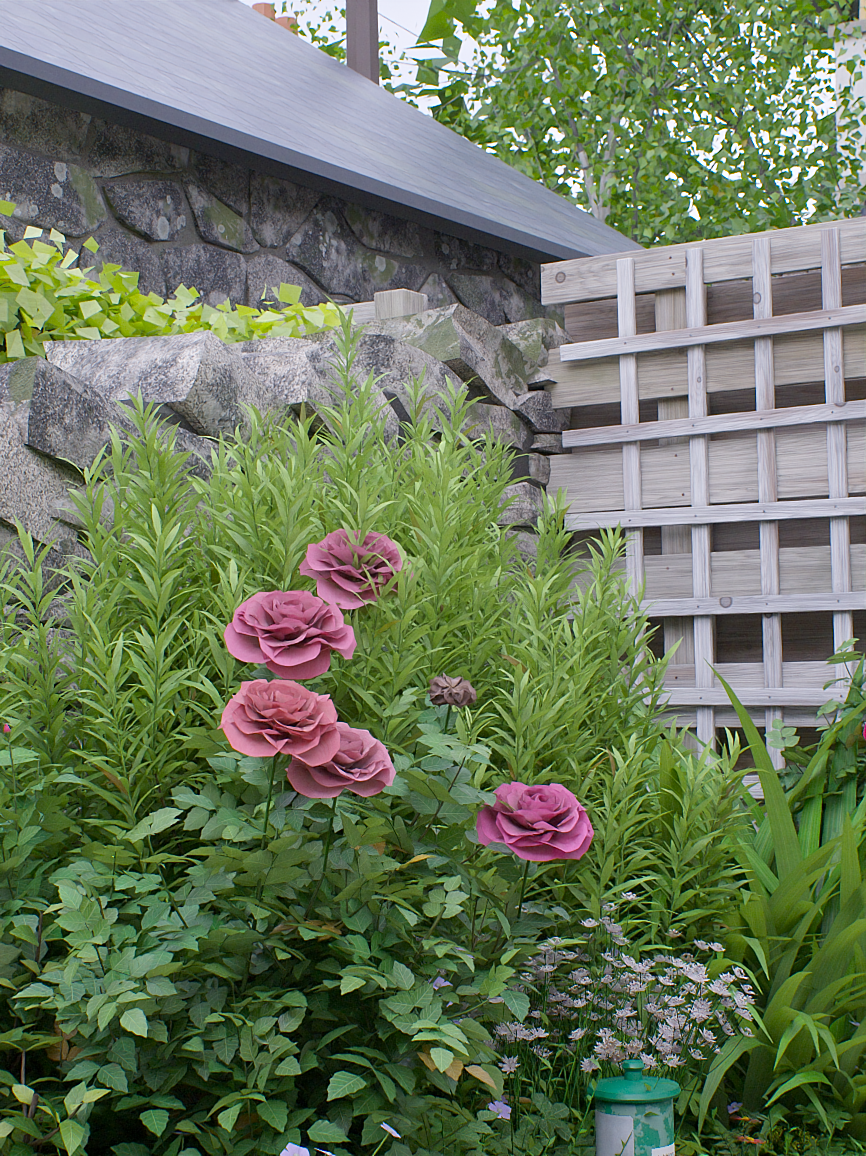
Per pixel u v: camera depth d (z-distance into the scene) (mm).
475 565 3225
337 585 2823
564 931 3138
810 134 10764
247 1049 2286
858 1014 3589
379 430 3779
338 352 4411
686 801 3337
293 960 2399
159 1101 2292
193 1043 2287
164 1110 2267
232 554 3123
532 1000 3169
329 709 2293
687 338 4760
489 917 2927
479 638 3170
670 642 4821
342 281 6766
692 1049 2849
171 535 2755
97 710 2786
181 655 3038
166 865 2805
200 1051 2314
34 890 2522
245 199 6328
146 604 2785
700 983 2841
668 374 4822
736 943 3370
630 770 3191
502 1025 2662
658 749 4089
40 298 4196
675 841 3305
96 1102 2362
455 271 7413
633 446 4847
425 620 3187
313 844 2430
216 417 3863
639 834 3643
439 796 2526
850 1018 3618
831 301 4588
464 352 4619
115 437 3154
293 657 2570
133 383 3860
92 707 2783
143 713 2702
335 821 2379
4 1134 2189
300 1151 2009
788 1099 3331
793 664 4628
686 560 4781
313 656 2566
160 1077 2305
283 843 2311
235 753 2442
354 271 6823
